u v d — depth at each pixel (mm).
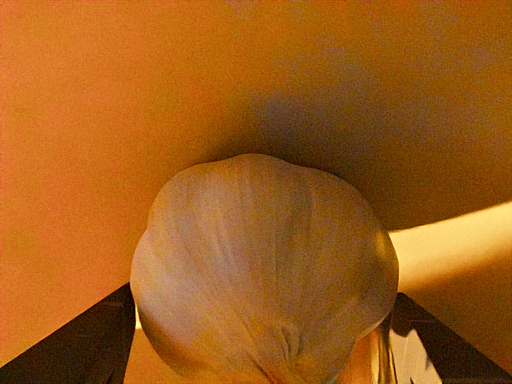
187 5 183
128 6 183
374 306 188
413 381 189
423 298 230
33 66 192
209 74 193
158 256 182
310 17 184
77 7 183
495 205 213
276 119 199
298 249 176
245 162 184
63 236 220
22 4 183
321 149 204
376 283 186
